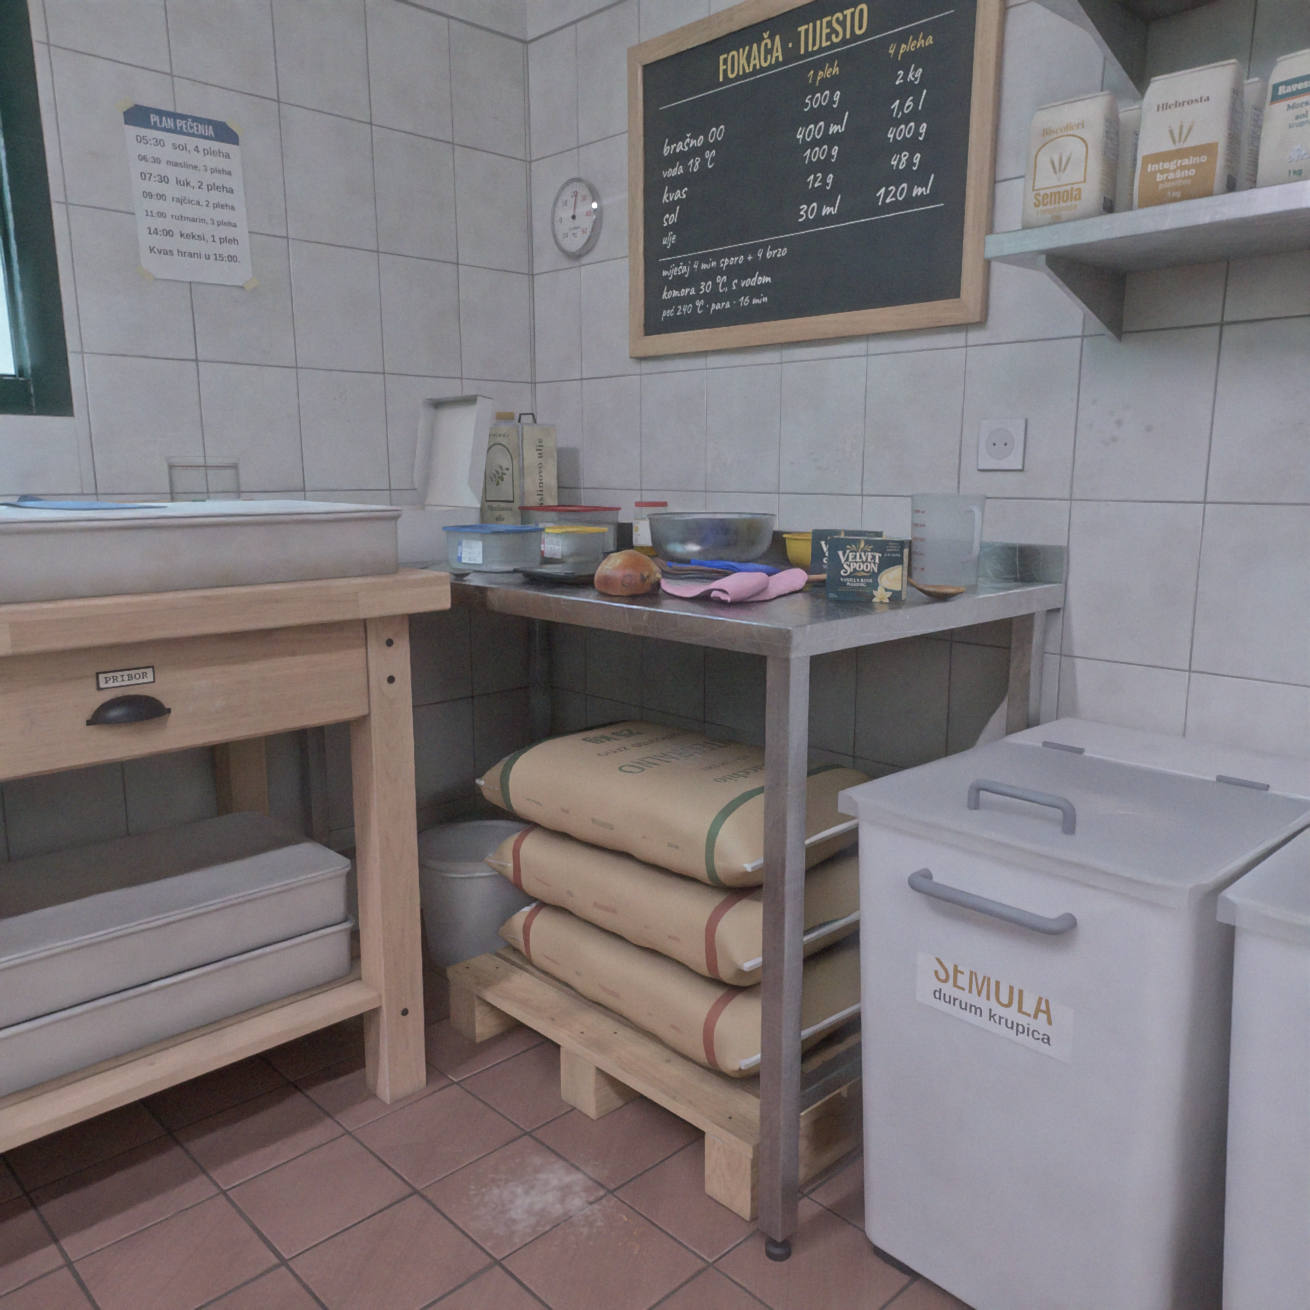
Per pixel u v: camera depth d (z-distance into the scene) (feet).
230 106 7.065
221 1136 5.926
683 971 5.871
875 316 6.478
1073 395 5.779
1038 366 5.896
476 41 8.208
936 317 6.196
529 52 8.507
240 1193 5.475
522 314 8.782
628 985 6.046
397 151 7.879
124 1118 6.098
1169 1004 3.785
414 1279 4.895
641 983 5.965
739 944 5.368
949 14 5.973
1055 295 5.786
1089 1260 4.133
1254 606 5.283
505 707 9.157
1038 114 4.958
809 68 6.645
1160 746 5.317
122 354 6.804
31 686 4.672
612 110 7.944
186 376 7.076
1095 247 4.797
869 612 4.759
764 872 4.718
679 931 5.668
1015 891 4.113
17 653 4.466
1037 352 5.891
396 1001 6.125
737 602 5.102
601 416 8.430
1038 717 6.023
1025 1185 4.284
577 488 8.748
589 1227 5.207
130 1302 4.793
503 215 8.548
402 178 7.930
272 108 7.246
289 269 7.453
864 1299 4.777
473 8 8.158
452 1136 5.899
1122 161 4.999
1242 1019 3.600
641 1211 5.318
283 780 7.875
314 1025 5.821
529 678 9.147
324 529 5.444
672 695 8.245
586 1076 6.029
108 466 6.825
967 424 6.232
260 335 7.366
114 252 6.706
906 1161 4.701
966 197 5.997
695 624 4.717
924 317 6.250
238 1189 5.504
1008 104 5.849
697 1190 5.466
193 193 6.964
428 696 8.622
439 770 8.783
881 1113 4.762
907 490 6.563
